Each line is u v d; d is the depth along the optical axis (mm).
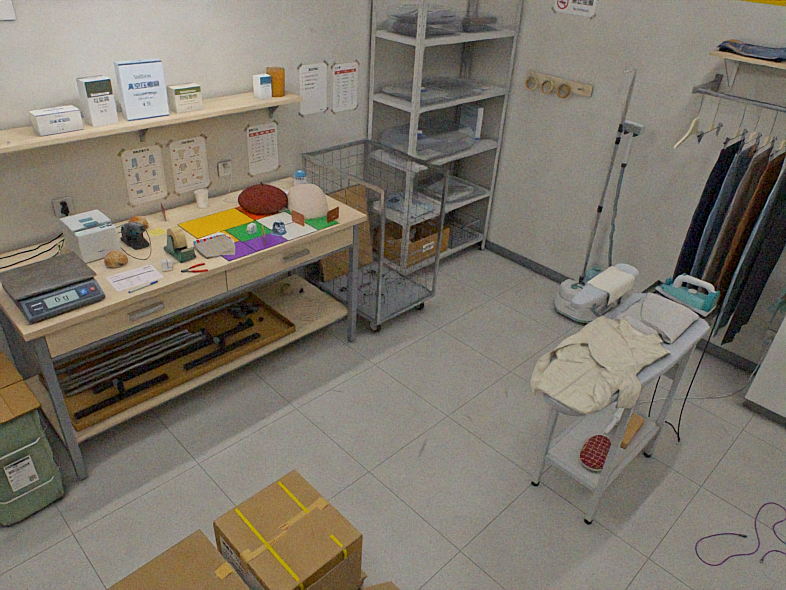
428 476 2994
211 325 3576
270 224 3245
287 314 3730
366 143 4129
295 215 3253
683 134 3667
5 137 2547
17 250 2854
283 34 3405
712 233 3371
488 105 4613
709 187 3207
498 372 3722
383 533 2701
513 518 2812
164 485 2849
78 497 2762
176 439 3099
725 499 2983
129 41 2842
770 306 3472
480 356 3848
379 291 3714
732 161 3324
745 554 2716
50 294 2441
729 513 2911
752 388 3462
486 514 2822
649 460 3174
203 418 3236
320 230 3227
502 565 2602
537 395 3561
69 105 2685
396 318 4154
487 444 3203
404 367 3707
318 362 3698
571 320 4266
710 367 3897
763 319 3703
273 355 3729
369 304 4015
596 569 2612
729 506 2947
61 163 2856
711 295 2790
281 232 3139
